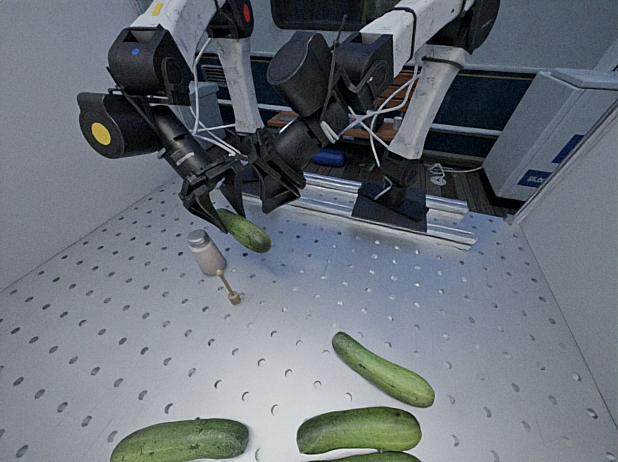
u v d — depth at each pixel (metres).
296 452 0.297
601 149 0.442
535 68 1.970
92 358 0.374
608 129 0.435
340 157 2.325
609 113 0.423
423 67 0.411
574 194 0.478
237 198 0.388
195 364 0.369
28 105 0.437
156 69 0.272
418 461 0.269
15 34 0.403
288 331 0.409
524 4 1.755
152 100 0.281
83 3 0.475
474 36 0.349
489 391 0.348
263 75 2.712
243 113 0.529
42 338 0.395
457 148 2.615
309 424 0.291
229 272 0.501
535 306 0.451
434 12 0.296
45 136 0.468
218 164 0.328
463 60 0.390
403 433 0.276
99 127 0.248
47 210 0.497
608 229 0.393
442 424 0.319
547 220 0.533
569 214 0.478
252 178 0.681
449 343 0.398
